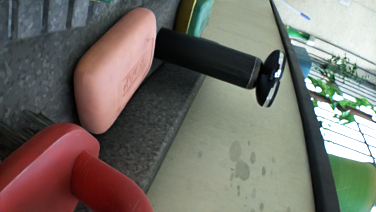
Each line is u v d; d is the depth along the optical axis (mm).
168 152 286
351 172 353
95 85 159
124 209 109
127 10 217
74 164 125
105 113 179
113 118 193
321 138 360
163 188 243
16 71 114
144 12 204
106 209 119
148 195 232
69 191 128
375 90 2191
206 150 303
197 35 401
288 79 557
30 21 111
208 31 704
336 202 254
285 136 366
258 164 303
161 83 342
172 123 278
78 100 169
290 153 335
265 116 399
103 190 119
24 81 122
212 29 731
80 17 153
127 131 250
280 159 319
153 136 254
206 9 397
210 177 269
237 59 312
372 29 2046
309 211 254
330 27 2159
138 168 215
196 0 397
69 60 159
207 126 343
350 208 342
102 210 121
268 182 280
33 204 95
